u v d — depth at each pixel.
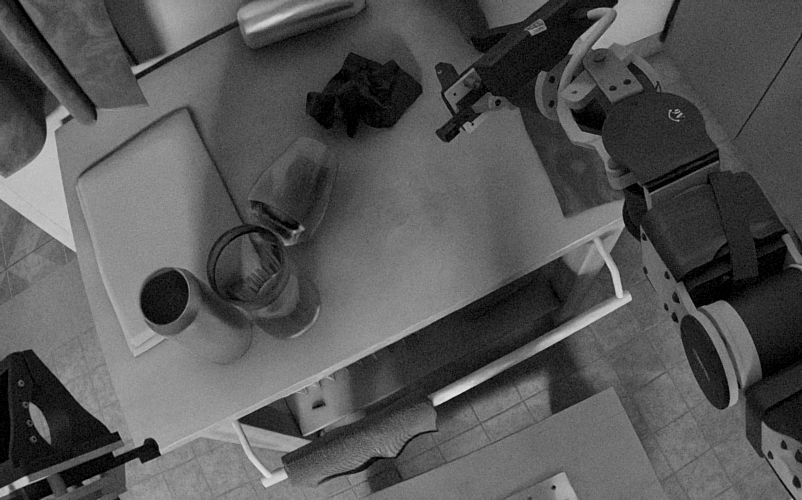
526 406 1.332
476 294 0.714
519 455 0.848
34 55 0.568
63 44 0.597
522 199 0.751
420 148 0.774
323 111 0.762
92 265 0.720
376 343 0.693
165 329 0.534
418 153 0.772
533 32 0.443
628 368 1.359
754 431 0.309
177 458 1.277
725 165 1.530
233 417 0.669
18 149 0.683
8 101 0.631
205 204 0.743
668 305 0.381
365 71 0.776
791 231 1.470
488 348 1.375
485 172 0.763
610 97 0.419
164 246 0.724
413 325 0.700
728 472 1.275
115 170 0.754
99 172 0.754
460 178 0.760
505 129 0.783
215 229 0.730
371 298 0.710
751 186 0.362
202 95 0.805
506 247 0.731
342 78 0.804
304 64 0.819
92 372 1.338
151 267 0.714
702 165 0.373
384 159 0.769
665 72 1.623
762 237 0.344
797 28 1.068
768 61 1.199
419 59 0.820
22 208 0.906
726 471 1.275
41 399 0.315
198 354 0.685
